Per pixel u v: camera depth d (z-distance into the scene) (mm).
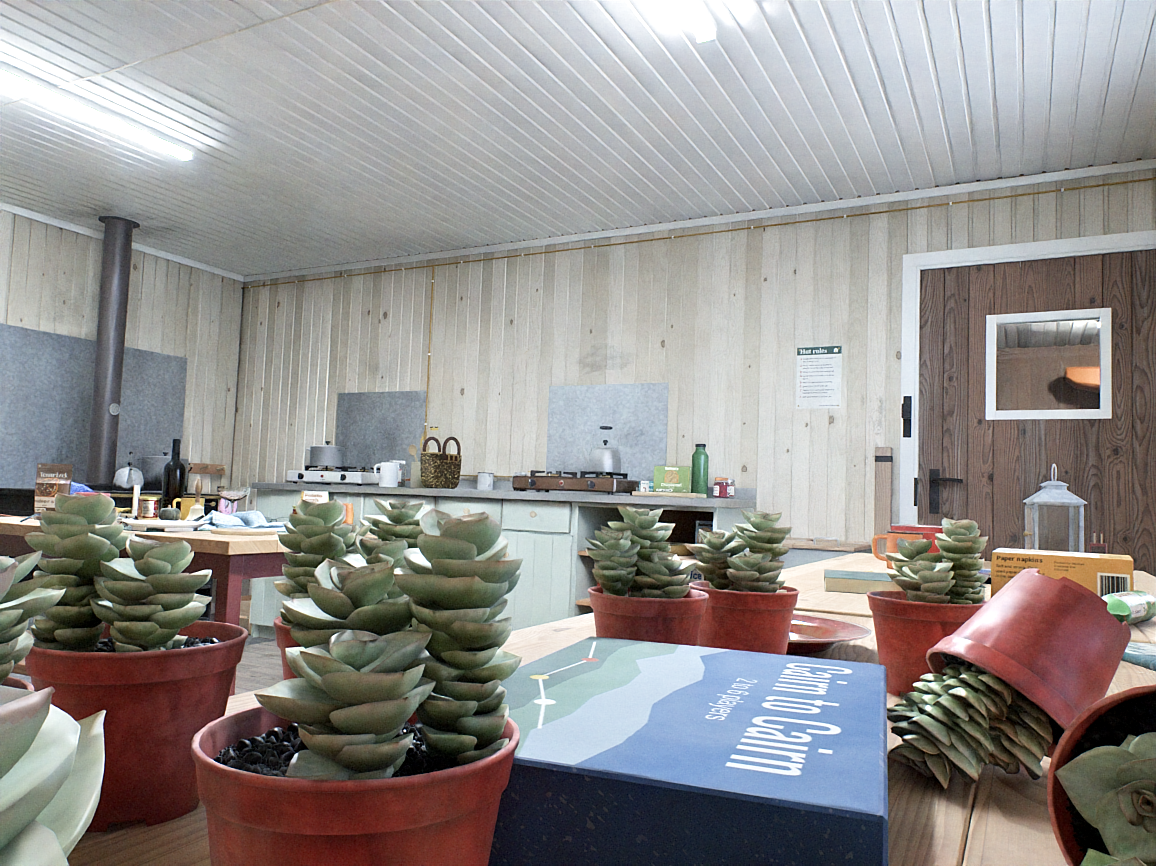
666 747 322
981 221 3773
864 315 3978
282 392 5741
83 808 66
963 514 3716
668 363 4427
